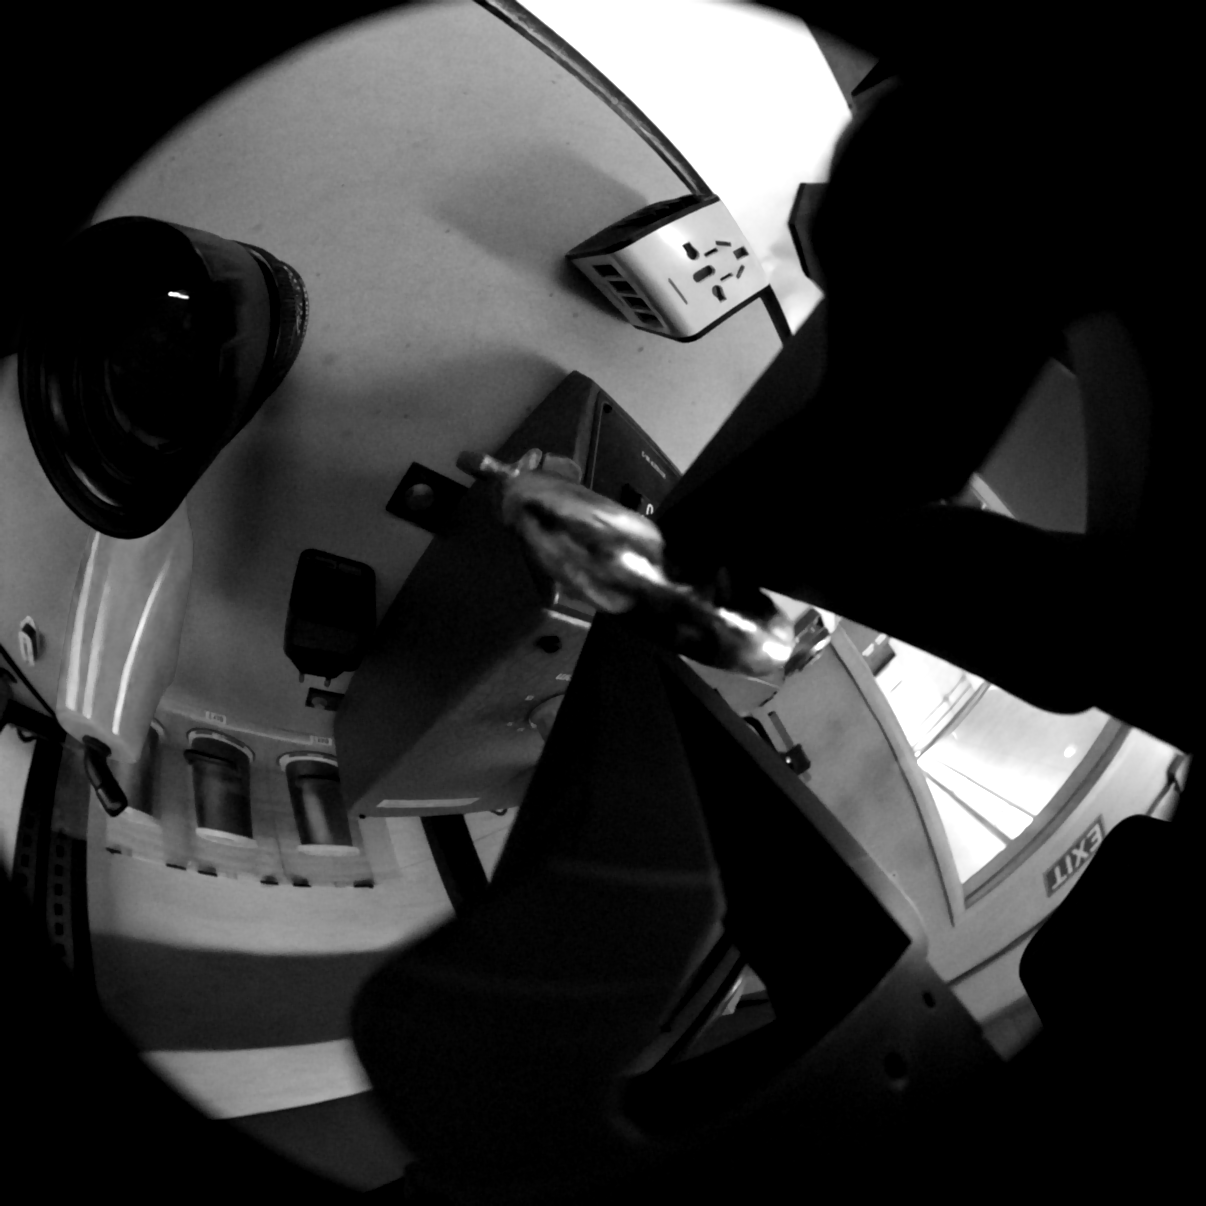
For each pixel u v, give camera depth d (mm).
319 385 92
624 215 74
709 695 50
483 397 133
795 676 977
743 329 137
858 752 762
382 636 190
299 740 247
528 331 115
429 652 145
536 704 150
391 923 381
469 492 157
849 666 850
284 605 160
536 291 100
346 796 204
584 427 118
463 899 432
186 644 126
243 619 148
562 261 91
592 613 117
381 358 98
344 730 220
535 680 133
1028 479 266
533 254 85
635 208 71
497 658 116
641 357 141
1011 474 341
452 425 137
